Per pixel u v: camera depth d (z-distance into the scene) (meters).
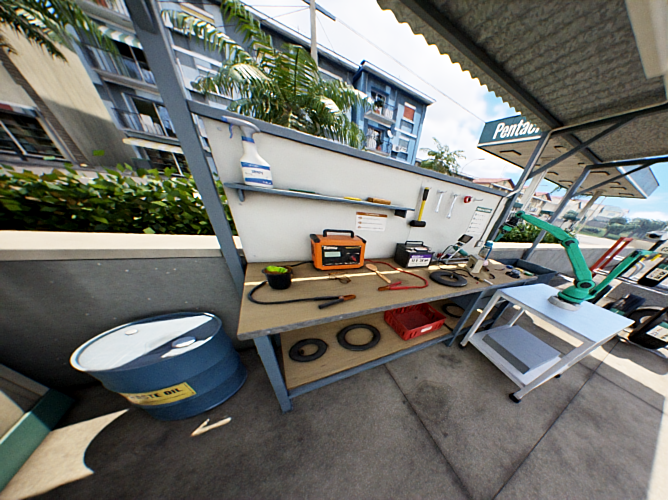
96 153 0.897
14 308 0.712
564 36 0.748
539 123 1.389
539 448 1.049
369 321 1.570
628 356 1.984
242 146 0.721
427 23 0.728
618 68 0.874
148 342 0.772
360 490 0.796
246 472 0.792
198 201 1.149
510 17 0.699
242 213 0.846
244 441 0.882
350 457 0.889
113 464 0.756
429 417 1.110
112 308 0.851
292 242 1.026
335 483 0.803
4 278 0.660
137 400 0.776
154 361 0.704
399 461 0.903
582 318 1.084
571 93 1.058
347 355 1.215
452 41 0.789
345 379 1.248
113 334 0.781
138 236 0.879
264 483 0.772
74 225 0.998
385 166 1.017
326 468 0.841
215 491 0.733
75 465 0.739
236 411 0.987
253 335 0.569
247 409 1.003
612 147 1.625
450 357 1.576
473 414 1.166
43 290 0.720
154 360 0.708
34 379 0.873
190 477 0.756
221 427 0.917
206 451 0.832
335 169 0.914
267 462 0.830
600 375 1.658
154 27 0.489
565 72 0.920
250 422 0.953
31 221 0.930
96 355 0.692
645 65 0.747
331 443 0.926
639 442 1.167
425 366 1.449
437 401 1.207
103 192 1.128
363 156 0.916
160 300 0.921
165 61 0.526
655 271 1.805
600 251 4.904
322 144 0.813
